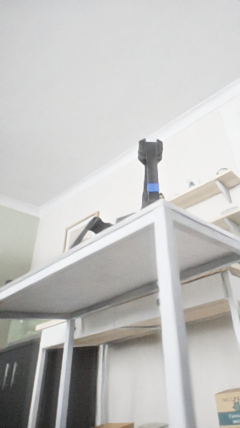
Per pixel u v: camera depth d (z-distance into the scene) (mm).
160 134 2435
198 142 2161
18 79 1830
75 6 1521
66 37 1651
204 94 2158
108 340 1683
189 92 2121
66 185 2892
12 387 1657
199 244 797
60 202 3058
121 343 1795
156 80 1990
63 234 2768
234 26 1744
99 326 1289
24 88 1891
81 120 2197
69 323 1308
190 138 2237
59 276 854
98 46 1724
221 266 928
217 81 2074
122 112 2189
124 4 1548
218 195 1831
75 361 1711
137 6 1567
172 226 559
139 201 2285
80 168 2693
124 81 1959
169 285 475
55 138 2317
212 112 2211
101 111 2151
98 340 1604
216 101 2198
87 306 1264
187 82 2043
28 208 3109
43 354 1477
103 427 1398
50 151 2437
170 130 2396
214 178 1673
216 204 1810
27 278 816
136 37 1712
